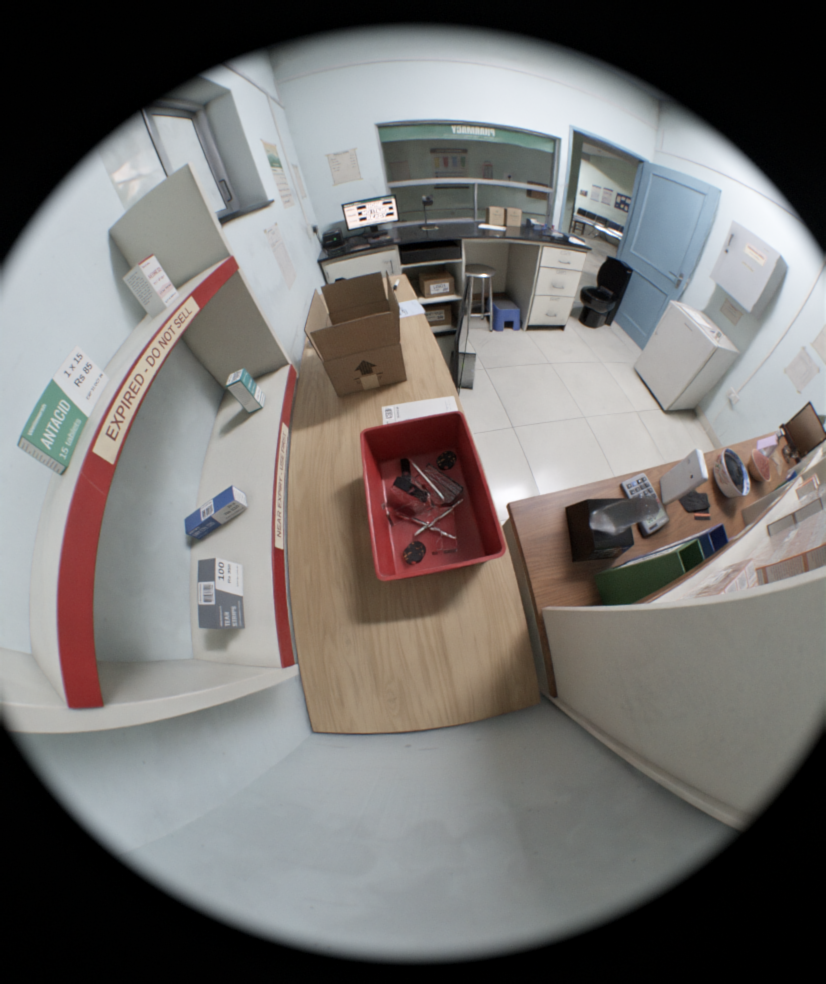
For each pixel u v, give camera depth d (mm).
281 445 366
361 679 459
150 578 218
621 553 451
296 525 608
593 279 2700
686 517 478
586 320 2062
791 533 104
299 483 654
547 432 1631
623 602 372
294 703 425
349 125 529
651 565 296
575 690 312
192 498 332
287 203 699
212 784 137
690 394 1374
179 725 159
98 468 85
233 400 419
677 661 123
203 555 300
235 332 336
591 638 277
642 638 176
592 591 457
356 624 507
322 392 779
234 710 266
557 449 1574
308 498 634
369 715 424
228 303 284
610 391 1740
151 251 139
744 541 189
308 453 688
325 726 415
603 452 1534
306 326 542
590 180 2980
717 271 588
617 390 1741
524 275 1677
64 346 80
